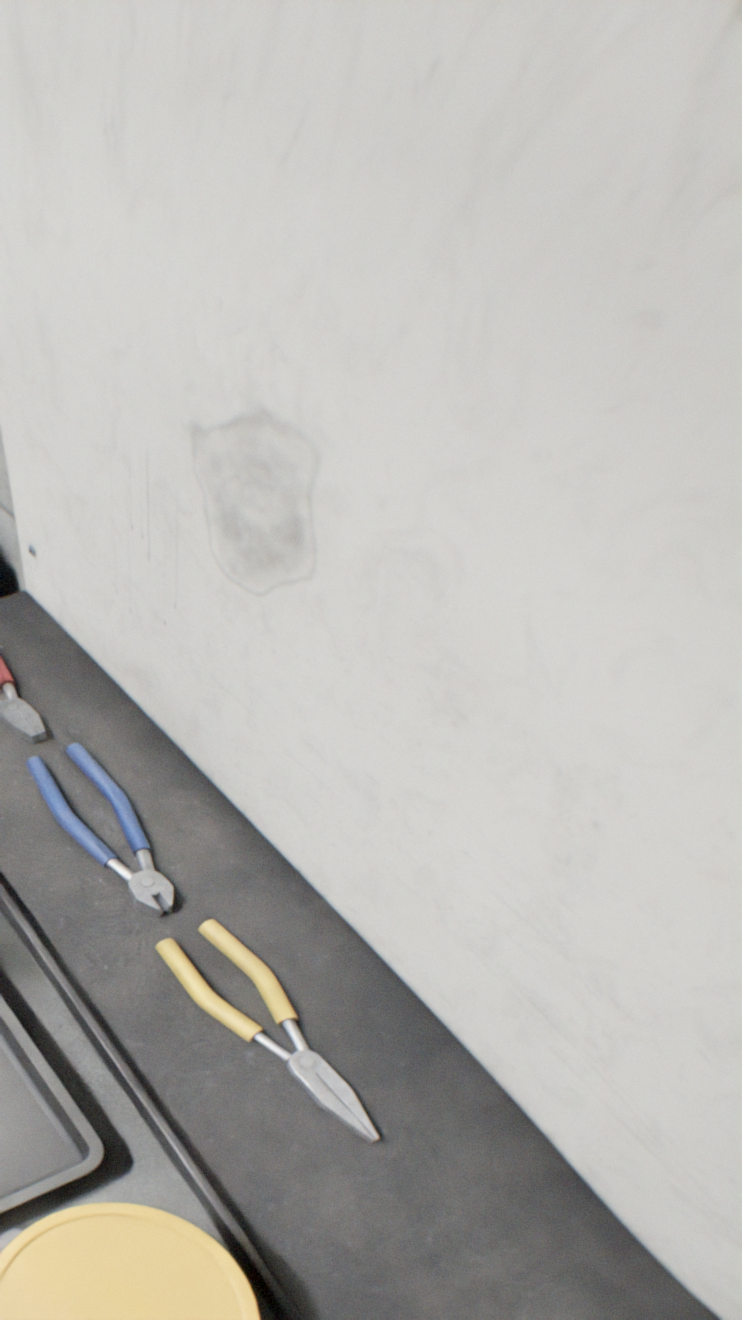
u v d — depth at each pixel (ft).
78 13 1.433
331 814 1.777
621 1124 1.415
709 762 0.957
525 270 0.936
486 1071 1.725
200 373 1.395
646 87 0.869
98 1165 1.836
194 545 1.704
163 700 2.224
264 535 1.482
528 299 0.937
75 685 2.450
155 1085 1.795
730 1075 1.153
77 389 1.766
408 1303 1.519
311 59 1.108
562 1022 1.435
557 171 0.913
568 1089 1.508
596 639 1.004
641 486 0.894
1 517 2.744
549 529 0.988
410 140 1.018
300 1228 1.612
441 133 0.992
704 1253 1.389
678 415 0.859
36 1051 1.985
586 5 0.904
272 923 1.964
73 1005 1.875
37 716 2.352
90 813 2.199
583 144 0.899
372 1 1.049
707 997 1.123
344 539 1.306
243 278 1.239
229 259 1.252
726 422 0.836
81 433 1.853
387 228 1.045
